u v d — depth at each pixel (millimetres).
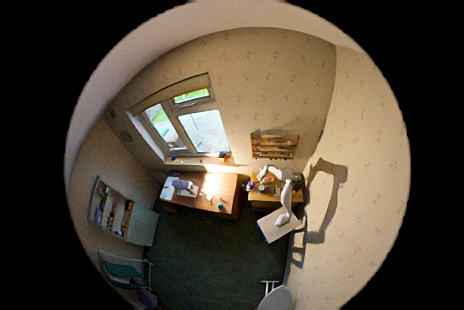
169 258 1668
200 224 2083
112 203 1228
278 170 894
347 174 530
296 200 1317
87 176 657
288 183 845
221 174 1784
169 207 2297
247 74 641
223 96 818
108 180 1208
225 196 1571
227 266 1561
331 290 210
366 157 337
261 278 1344
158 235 1984
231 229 1962
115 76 187
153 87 713
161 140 1602
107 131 1085
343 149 576
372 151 282
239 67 601
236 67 603
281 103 790
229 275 1449
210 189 1653
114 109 829
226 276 1440
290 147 1125
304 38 279
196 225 2078
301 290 579
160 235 1984
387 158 163
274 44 403
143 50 170
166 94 832
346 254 320
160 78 647
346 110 461
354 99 338
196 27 195
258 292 1163
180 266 1571
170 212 2298
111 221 1037
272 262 1497
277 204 1543
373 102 178
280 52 447
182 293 1149
